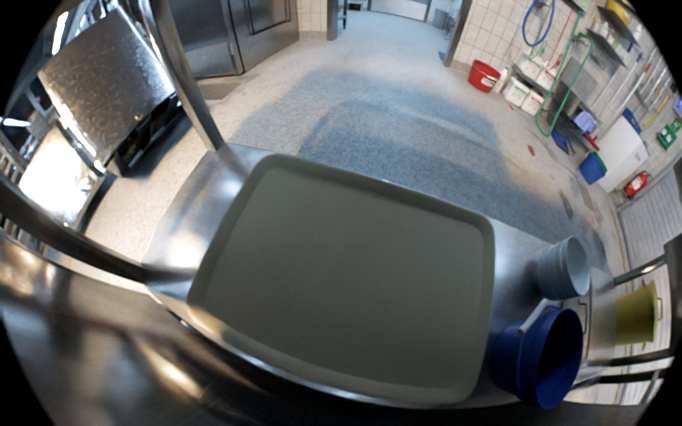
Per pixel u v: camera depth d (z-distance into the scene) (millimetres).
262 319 274
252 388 224
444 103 1017
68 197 355
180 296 280
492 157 831
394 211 370
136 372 96
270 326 271
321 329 275
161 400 88
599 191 918
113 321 136
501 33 847
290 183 387
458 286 310
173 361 172
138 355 125
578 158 1083
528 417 154
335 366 250
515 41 832
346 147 775
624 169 600
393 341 270
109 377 55
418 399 212
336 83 1027
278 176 393
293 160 395
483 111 1050
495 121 1013
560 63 697
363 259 327
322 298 296
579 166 982
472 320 282
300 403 233
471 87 1227
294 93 963
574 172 938
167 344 202
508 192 736
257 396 206
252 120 848
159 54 178
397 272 320
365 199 378
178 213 355
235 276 301
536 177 814
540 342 160
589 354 195
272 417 167
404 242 344
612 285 286
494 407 346
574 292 198
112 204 607
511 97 1191
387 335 274
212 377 197
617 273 528
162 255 310
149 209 611
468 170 769
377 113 897
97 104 278
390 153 774
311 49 1351
